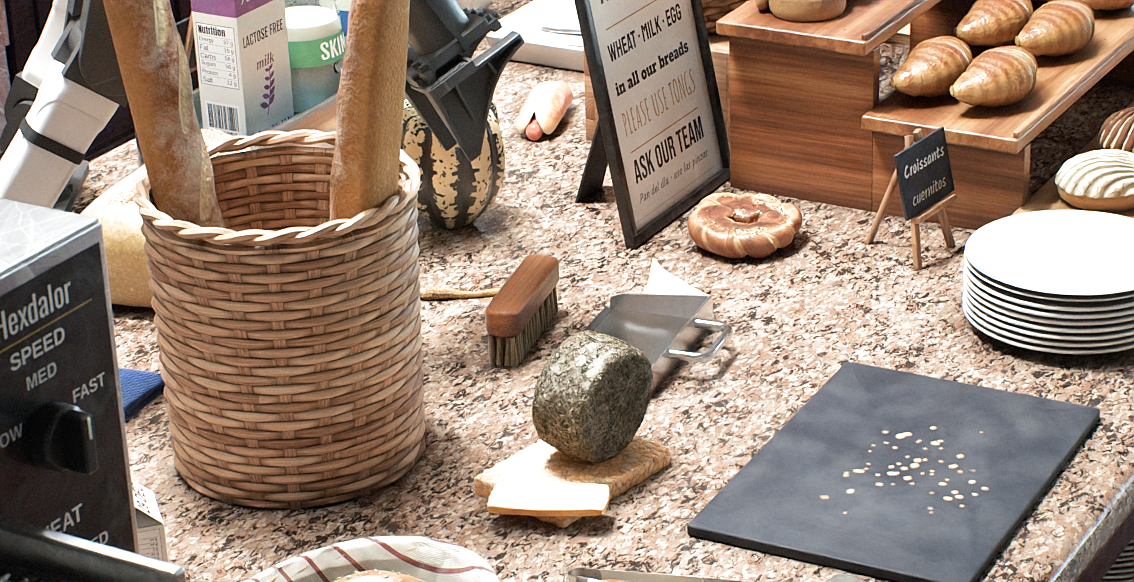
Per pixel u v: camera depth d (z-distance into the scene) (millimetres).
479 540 2200
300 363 2199
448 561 2028
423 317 2605
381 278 2211
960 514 2191
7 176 2357
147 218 2219
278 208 2375
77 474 1555
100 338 1551
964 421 2343
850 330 2544
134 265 2602
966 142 2696
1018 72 2726
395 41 2131
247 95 2911
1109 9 3000
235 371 2207
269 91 2945
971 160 2726
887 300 2604
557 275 2583
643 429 2371
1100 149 2854
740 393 2430
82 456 1512
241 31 2881
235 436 2236
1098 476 2264
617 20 2719
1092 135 2989
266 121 2951
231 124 2928
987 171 2722
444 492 2277
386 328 2233
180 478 2317
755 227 2703
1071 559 2160
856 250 2718
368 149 2158
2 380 1482
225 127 2934
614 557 2166
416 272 2268
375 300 2213
